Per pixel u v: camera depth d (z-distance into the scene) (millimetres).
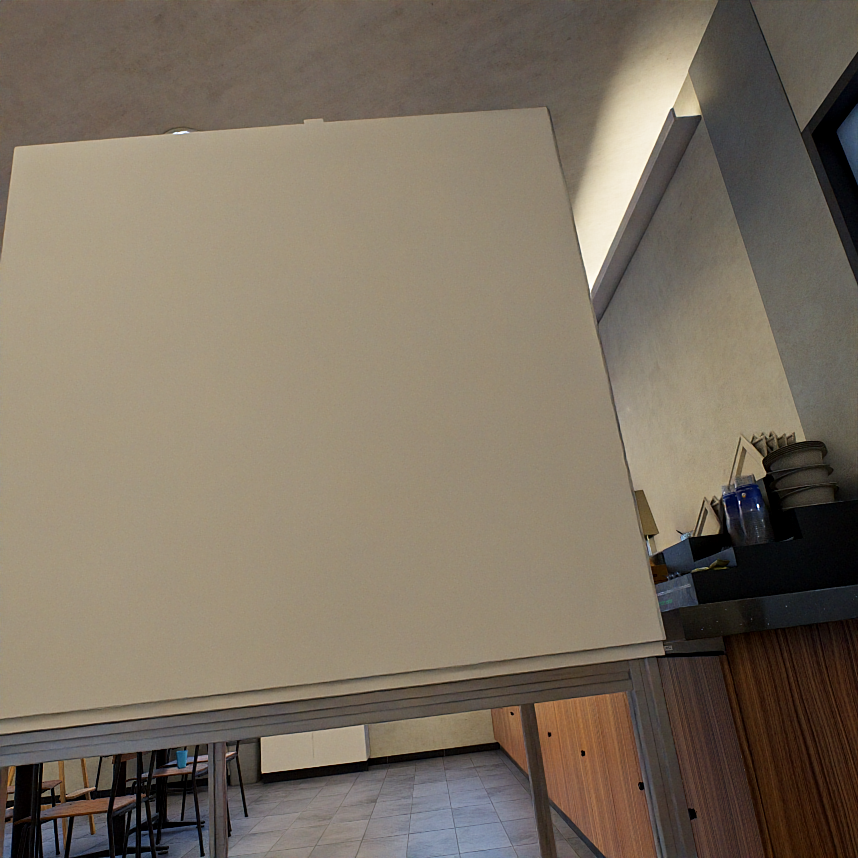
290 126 1220
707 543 1762
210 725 909
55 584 941
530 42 2163
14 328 1071
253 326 1083
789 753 1340
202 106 2252
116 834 3967
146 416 1027
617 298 3339
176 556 958
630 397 3305
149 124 2296
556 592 956
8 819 3148
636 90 2404
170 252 1125
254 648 920
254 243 1135
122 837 3979
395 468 1010
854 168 1657
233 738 896
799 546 1526
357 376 1059
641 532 994
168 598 939
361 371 1062
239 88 2201
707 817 1543
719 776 1455
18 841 2996
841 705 1370
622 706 2144
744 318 2158
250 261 1123
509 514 991
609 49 2222
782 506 1706
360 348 1075
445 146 1214
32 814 1138
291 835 4071
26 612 927
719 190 2226
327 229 1148
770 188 1927
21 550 955
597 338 1092
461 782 5188
